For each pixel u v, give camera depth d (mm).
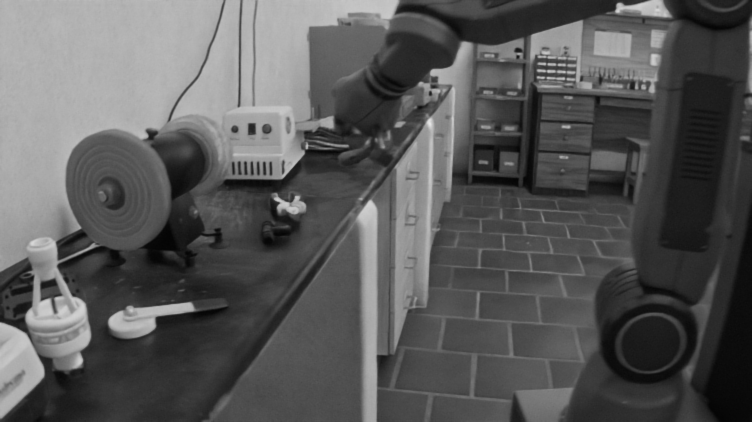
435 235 3149
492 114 4400
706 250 530
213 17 1223
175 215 690
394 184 1634
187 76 1137
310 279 700
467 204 3740
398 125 1819
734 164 513
